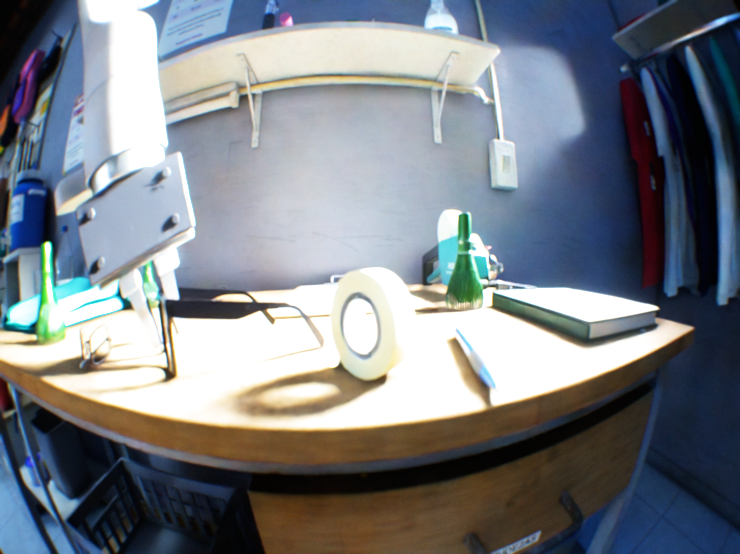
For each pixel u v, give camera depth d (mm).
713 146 264
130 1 94
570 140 766
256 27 620
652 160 611
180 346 226
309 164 684
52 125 481
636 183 827
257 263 691
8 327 152
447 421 127
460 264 382
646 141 608
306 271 708
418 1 667
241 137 654
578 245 799
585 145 775
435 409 133
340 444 121
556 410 136
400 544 156
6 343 109
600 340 198
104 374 138
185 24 575
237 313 173
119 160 116
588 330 196
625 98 598
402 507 153
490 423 130
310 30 449
